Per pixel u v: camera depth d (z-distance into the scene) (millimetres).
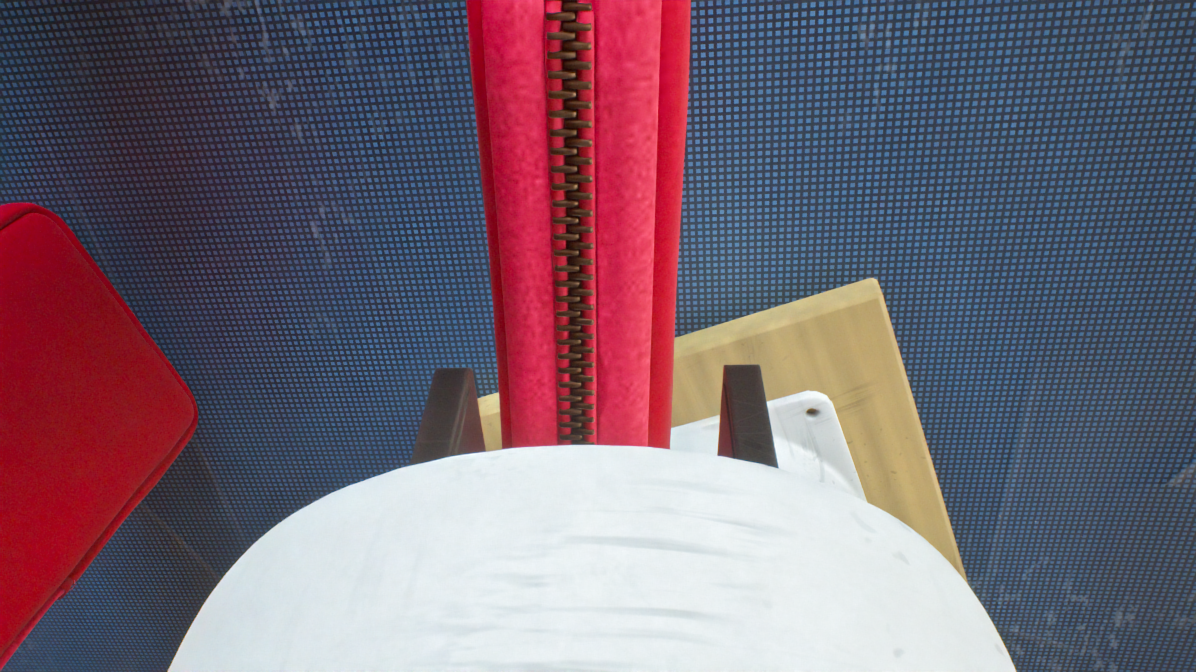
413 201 316
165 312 352
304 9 283
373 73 293
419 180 312
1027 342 324
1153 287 308
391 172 311
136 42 294
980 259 308
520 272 124
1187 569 373
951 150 289
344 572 64
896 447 338
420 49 287
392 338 349
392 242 326
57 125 313
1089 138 282
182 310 351
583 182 115
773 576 61
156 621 458
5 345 290
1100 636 401
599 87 109
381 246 327
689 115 290
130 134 312
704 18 274
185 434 361
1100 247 302
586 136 112
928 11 267
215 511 410
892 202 300
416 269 331
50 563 285
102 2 288
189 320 353
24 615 272
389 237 325
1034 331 321
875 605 62
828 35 273
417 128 301
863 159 293
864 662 58
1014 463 354
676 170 121
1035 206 296
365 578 62
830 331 313
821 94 283
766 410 94
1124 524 365
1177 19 262
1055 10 263
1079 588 387
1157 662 405
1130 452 346
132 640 468
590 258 122
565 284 124
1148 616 391
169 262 339
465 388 99
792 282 320
